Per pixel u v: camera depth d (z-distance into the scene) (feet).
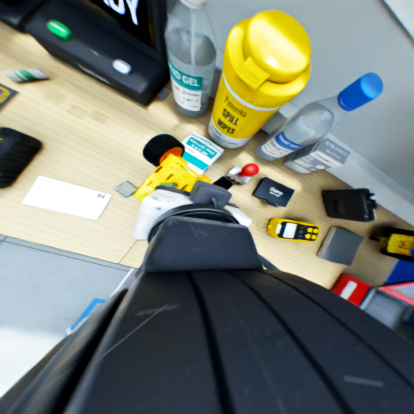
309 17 0.455
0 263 2.798
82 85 0.695
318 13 0.441
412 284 0.903
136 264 0.816
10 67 0.627
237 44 0.383
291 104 0.765
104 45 0.616
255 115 0.537
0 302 2.841
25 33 0.632
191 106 0.729
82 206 0.724
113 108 0.734
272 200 0.944
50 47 0.599
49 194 0.688
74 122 0.698
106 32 0.615
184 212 0.213
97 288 3.252
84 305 3.212
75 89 0.689
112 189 0.759
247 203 0.963
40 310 3.015
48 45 0.591
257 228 0.996
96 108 0.716
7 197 0.656
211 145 0.784
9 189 0.656
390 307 1.215
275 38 0.359
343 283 1.162
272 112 0.540
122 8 0.523
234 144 0.826
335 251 1.126
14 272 2.862
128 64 0.626
